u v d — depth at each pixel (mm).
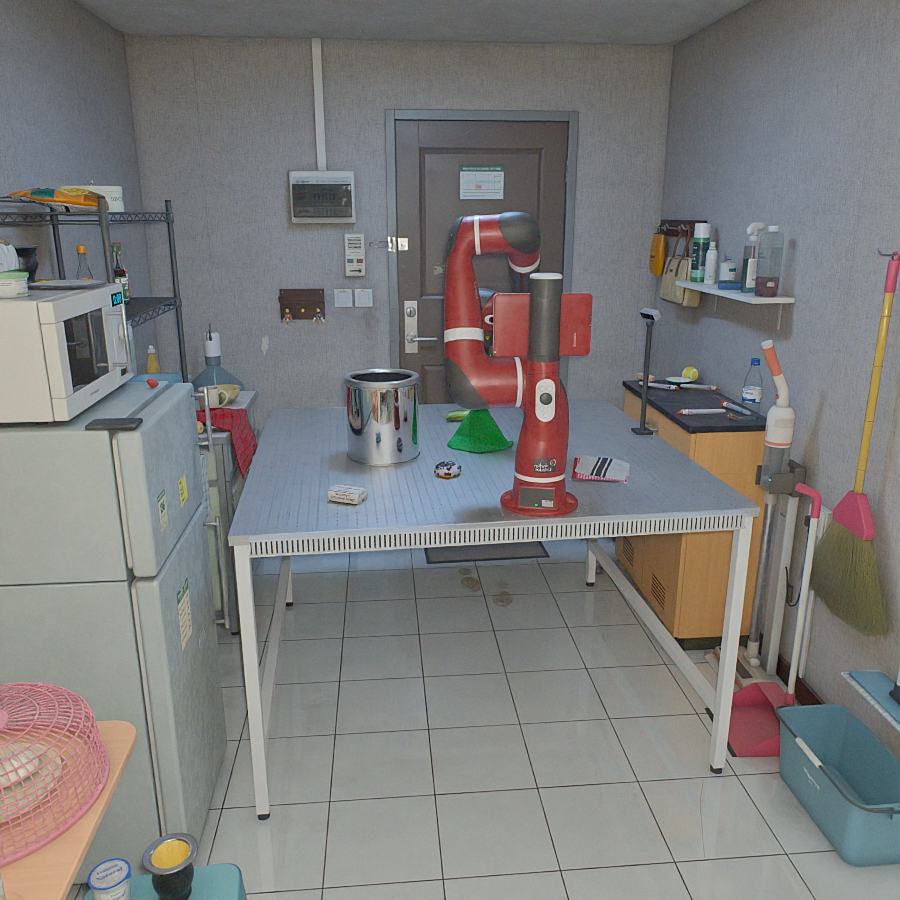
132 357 3473
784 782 2315
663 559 3060
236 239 3765
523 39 3567
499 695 2731
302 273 3837
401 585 3535
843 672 2244
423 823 2160
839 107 2390
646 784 2307
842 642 2447
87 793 1245
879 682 2179
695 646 3008
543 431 2023
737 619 2205
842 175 2383
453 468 2332
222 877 1434
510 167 3788
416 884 1964
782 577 2715
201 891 1405
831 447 2478
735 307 3122
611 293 4003
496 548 3909
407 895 1933
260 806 2157
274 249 3794
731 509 2091
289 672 2868
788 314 2718
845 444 2403
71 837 1157
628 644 3052
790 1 2655
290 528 1962
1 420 1621
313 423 2937
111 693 1785
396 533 1944
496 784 2307
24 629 1722
